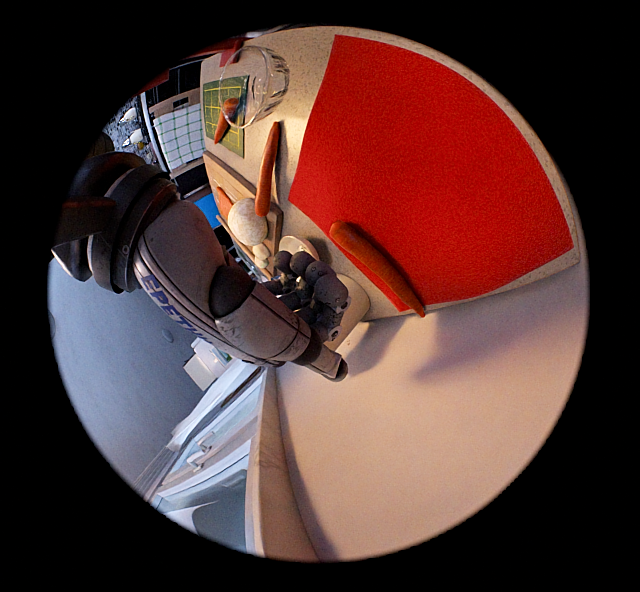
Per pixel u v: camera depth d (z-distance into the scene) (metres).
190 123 0.185
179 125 0.159
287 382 0.436
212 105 0.097
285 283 0.154
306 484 0.081
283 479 0.090
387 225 0.145
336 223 0.171
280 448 0.159
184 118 0.147
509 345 0.058
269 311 0.067
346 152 0.109
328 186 0.157
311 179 0.164
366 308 0.272
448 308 0.172
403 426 0.096
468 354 0.098
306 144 0.124
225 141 0.184
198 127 0.228
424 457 0.053
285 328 0.073
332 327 0.129
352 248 0.173
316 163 0.140
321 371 0.105
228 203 0.348
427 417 0.086
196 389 1.602
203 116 0.133
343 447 0.117
